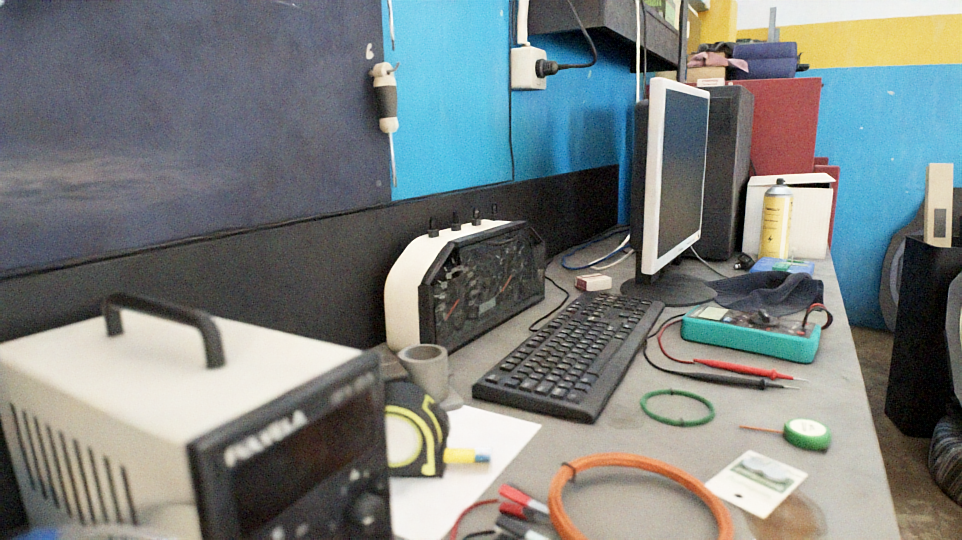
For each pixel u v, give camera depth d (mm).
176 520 273
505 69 1137
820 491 468
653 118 859
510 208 1171
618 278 1189
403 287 757
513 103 1183
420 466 497
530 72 1127
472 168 1061
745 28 3435
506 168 1184
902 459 2034
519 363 704
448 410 623
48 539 208
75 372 330
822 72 3280
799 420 560
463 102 1010
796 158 1695
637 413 613
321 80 685
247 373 327
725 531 405
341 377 323
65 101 443
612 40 1732
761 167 1750
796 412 604
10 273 407
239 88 586
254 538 276
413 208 873
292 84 647
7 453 426
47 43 426
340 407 323
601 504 462
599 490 481
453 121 987
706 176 1283
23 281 426
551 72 1136
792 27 3307
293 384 312
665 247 954
